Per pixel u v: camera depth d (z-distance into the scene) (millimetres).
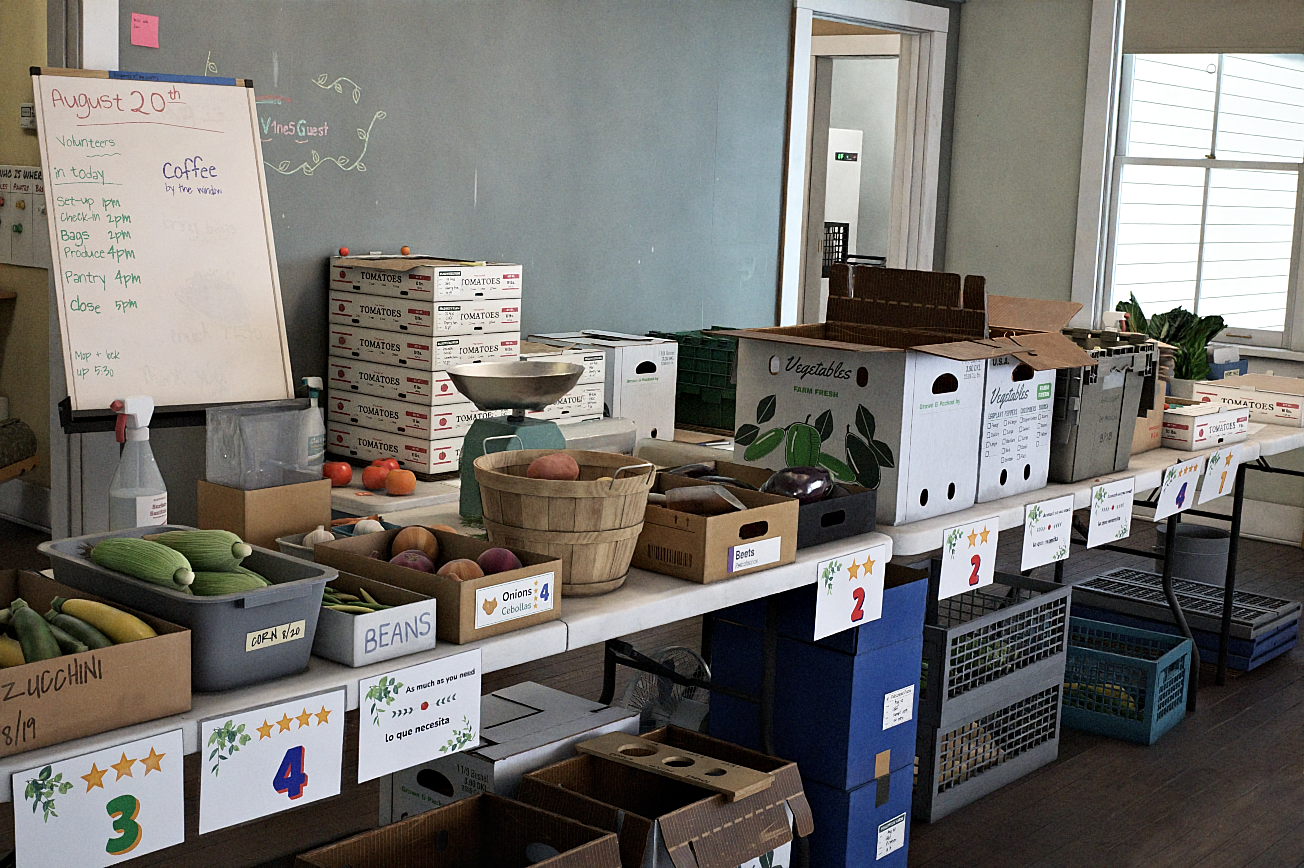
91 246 4244
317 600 2164
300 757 2119
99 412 4108
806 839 3180
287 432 5012
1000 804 3848
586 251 5901
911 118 7492
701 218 6361
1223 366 5583
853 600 3060
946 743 3729
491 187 5515
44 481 6164
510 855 2856
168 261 4356
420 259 5143
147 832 1956
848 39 9120
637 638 5092
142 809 1946
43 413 6126
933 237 7604
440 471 4835
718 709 3355
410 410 4834
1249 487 6909
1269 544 6811
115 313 4248
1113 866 3517
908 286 3531
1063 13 7254
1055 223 7369
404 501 4555
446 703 2302
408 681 2242
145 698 1961
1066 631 4114
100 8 4344
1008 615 3861
